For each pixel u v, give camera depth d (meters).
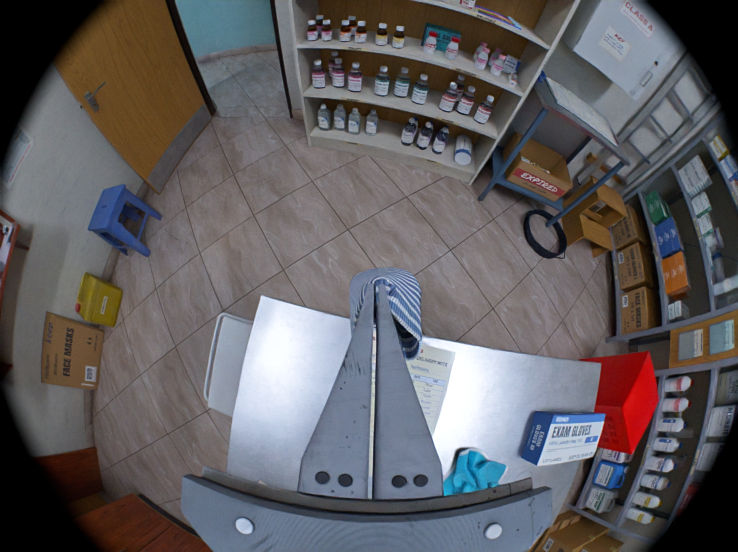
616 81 0.473
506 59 0.774
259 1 1.307
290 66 1.158
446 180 1.532
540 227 1.505
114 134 0.731
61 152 0.432
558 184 1.170
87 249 0.882
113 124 0.685
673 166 0.660
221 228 1.329
